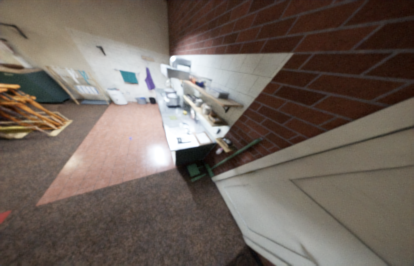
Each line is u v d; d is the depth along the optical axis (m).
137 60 2.434
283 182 0.554
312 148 0.407
